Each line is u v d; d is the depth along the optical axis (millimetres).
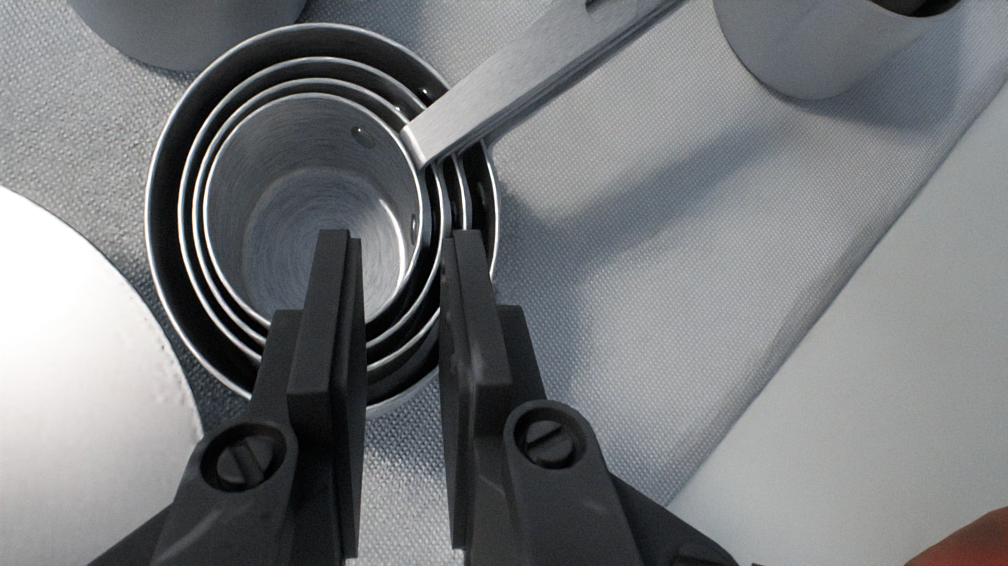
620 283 211
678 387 209
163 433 141
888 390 232
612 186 217
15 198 142
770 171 235
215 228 133
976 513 231
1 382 135
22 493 132
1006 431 242
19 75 176
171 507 61
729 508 207
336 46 154
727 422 210
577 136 217
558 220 209
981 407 241
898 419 230
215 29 170
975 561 173
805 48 216
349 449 79
